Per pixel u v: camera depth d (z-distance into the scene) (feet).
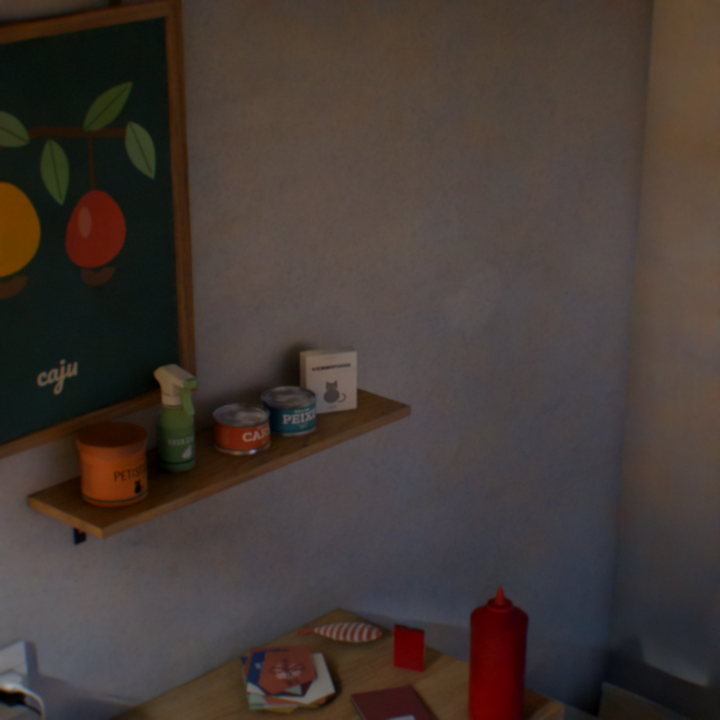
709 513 11.090
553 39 9.659
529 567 11.011
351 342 9.201
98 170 7.632
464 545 10.448
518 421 10.471
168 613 8.815
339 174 8.770
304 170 8.587
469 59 9.213
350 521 9.624
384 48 8.736
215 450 8.383
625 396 11.223
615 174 10.441
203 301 8.362
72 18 7.275
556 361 10.570
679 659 11.619
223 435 8.323
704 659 11.481
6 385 7.616
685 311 10.736
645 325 10.963
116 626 8.581
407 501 9.933
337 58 8.525
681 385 10.926
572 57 9.825
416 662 9.115
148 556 8.597
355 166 8.835
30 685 8.290
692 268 10.607
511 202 9.814
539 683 11.492
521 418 10.484
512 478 10.599
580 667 11.801
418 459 9.893
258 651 9.193
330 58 8.491
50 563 8.156
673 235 10.622
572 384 10.761
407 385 9.632
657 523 11.386
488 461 10.373
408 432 9.758
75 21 7.290
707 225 10.444
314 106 8.509
